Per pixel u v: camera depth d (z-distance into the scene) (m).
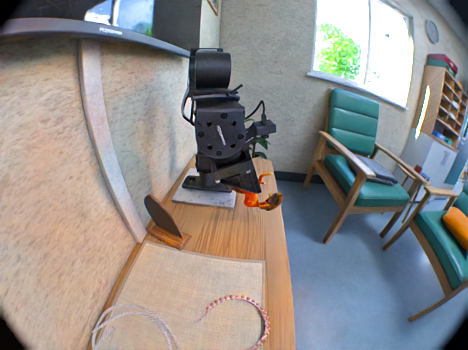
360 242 0.910
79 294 0.149
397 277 0.588
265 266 0.342
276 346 0.179
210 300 0.263
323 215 1.176
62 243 0.145
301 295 0.652
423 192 1.077
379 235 0.935
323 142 1.139
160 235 0.385
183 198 0.521
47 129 0.120
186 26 0.347
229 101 0.207
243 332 0.207
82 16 0.075
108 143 0.242
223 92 0.197
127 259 0.317
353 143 1.091
